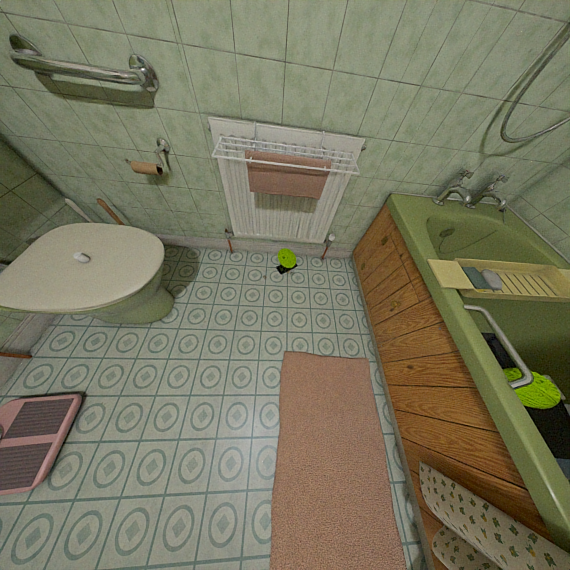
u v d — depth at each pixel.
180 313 0.970
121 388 0.766
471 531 0.408
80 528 0.564
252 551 0.577
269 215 0.962
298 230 1.057
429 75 0.543
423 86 0.563
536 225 0.827
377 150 0.719
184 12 0.451
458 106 0.604
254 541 0.588
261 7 0.444
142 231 0.690
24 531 0.550
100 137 0.683
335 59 0.516
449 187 0.803
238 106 0.605
